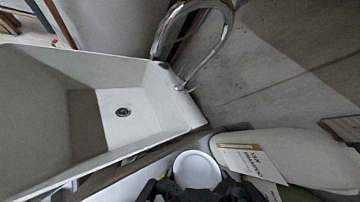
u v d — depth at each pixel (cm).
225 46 36.1
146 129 58.5
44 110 34.4
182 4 14.4
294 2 22.0
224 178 13.3
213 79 43.7
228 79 38.2
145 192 11.0
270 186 24.2
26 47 30.3
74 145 41.5
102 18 34.5
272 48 26.5
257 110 32.8
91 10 32.2
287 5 22.8
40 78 37.4
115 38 42.0
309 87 23.1
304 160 15.2
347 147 14.6
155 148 101.2
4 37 100.8
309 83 23.0
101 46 44.4
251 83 32.3
